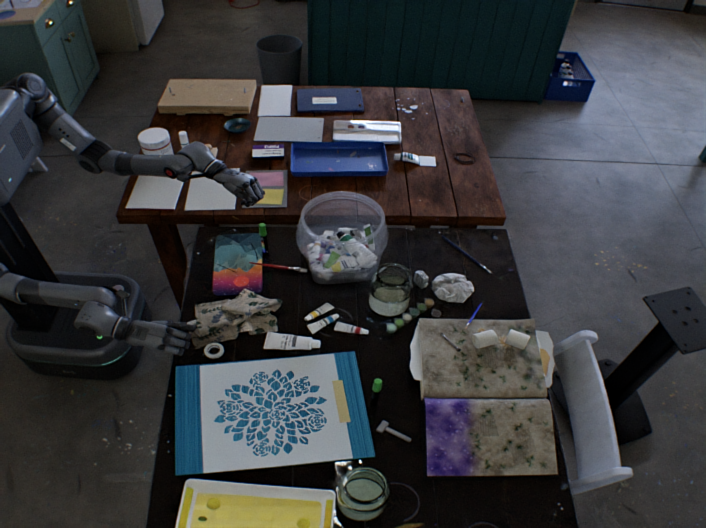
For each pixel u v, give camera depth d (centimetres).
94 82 362.3
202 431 132.1
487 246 175.9
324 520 119.2
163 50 391.7
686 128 356.0
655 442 211.6
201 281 162.4
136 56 385.7
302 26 420.9
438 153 200.4
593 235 285.2
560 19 310.4
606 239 283.8
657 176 319.9
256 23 422.5
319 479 126.4
